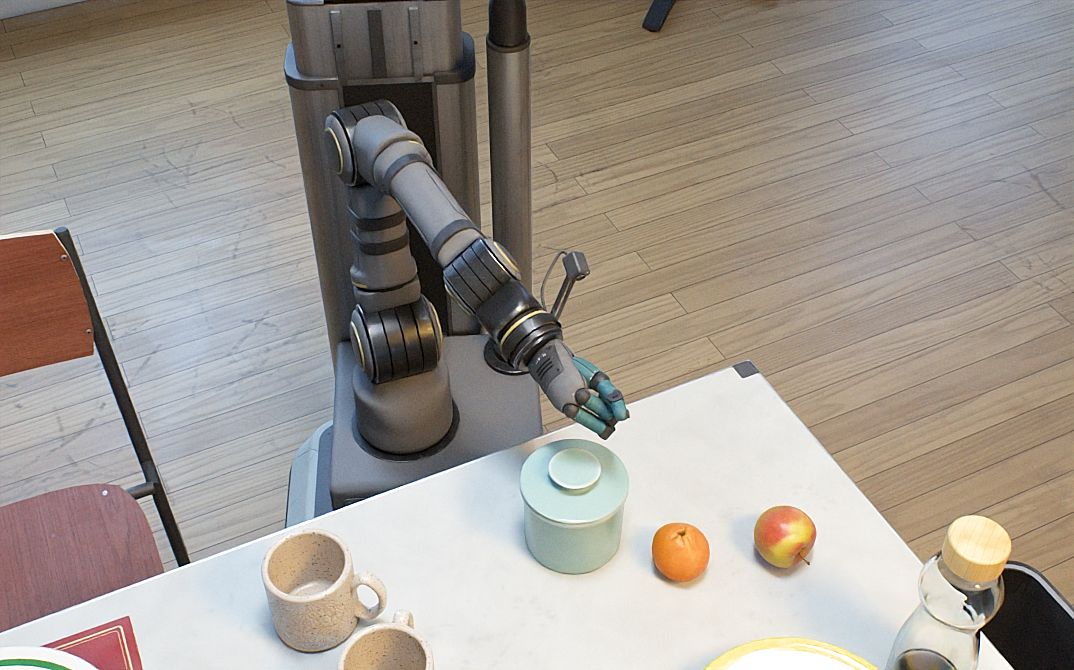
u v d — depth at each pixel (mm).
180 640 1230
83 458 2380
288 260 2785
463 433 1733
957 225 2849
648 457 1390
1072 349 2562
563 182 2977
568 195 2942
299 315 2657
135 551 1668
